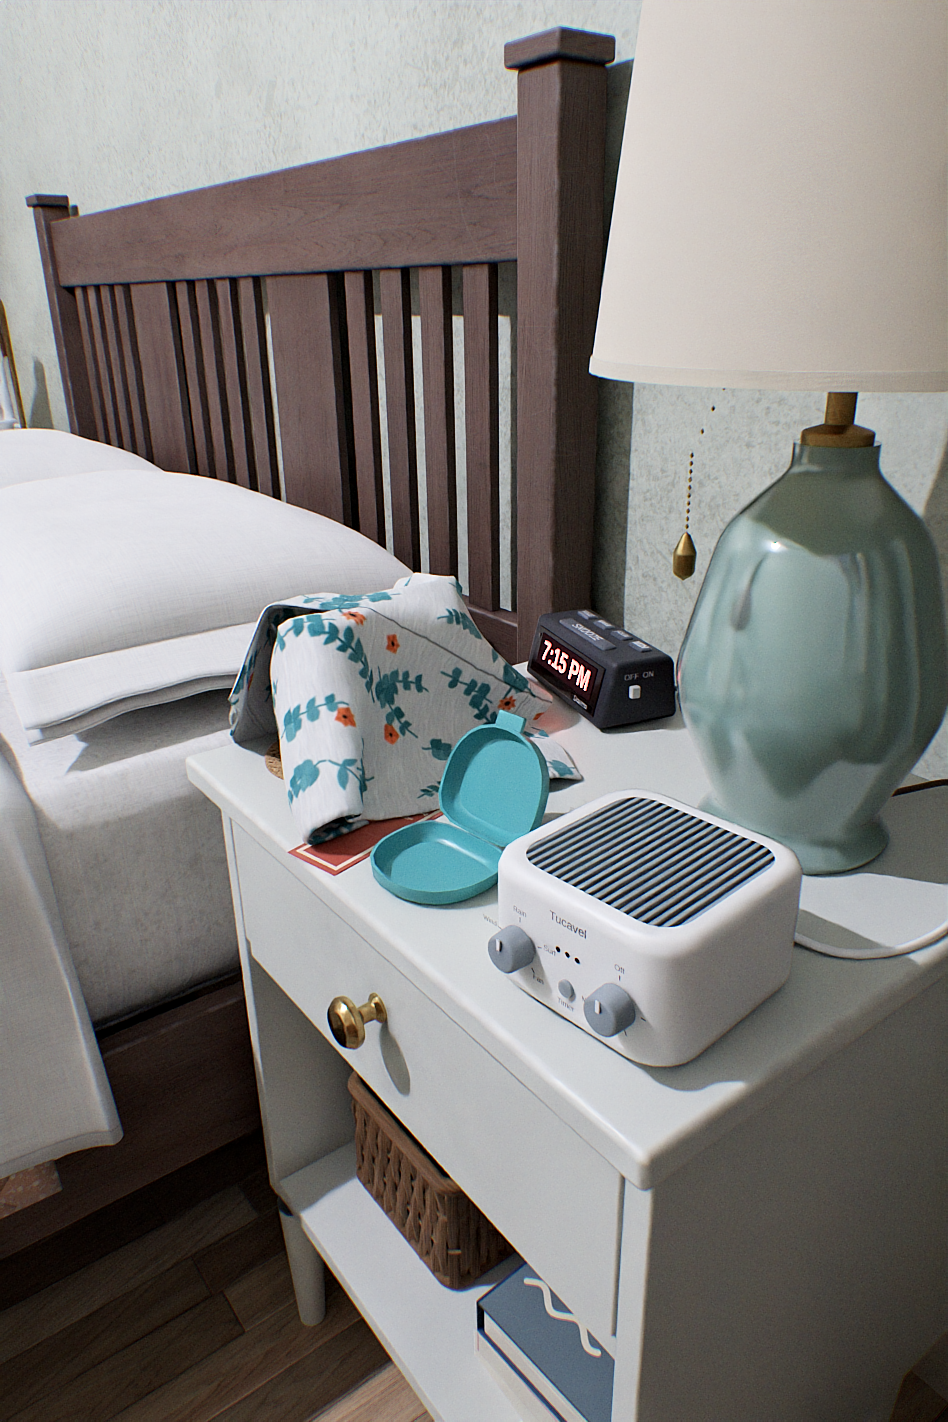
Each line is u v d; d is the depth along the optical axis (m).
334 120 1.220
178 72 1.519
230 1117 0.944
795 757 0.557
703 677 0.582
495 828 0.633
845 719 0.540
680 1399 0.530
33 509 1.132
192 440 1.726
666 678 0.803
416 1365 0.775
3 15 2.089
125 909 0.861
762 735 0.559
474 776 0.651
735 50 0.418
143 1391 0.935
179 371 1.677
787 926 0.478
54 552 0.961
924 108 0.390
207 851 0.896
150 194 1.713
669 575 0.959
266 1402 0.924
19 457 1.515
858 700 0.537
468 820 0.647
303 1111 0.931
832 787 0.568
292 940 0.738
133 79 1.654
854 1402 0.719
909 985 0.517
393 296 1.119
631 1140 0.418
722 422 0.865
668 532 0.947
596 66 0.838
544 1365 0.689
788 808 0.588
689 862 0.482
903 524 0.539
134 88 1.659
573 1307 0.537
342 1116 0.964
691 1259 0.487
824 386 0.426
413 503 1.201
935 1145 0.655
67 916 0.831
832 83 0.398
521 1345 0.703
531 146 0.863
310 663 0.677
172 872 0.880
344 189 1.131
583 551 0.999
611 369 0.507
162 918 0.883
